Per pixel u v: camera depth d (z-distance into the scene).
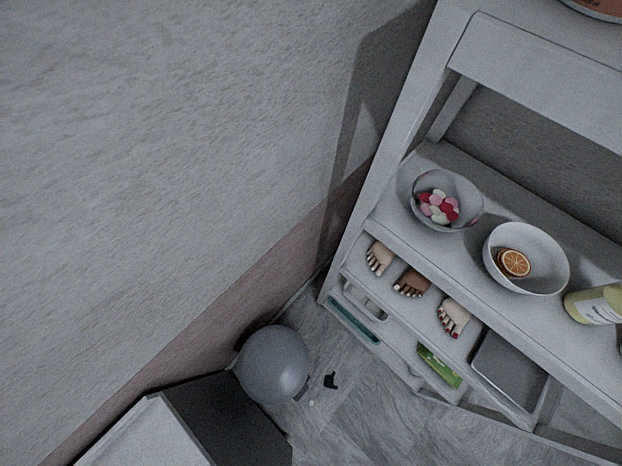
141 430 0.662
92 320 0.347
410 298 0.865
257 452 0.909
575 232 0.565
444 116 0.599
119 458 0.636
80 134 0.199
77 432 0.534
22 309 0.258
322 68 0.371
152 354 0.568
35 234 0.221
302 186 0.596
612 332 0.476
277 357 0.980
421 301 0.862
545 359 0.462
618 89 0.192
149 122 0.233
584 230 0.569
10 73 0.152
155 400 0.690
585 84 0.202
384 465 1.338
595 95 0.202
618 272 0.528
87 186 0.228
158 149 0.257
